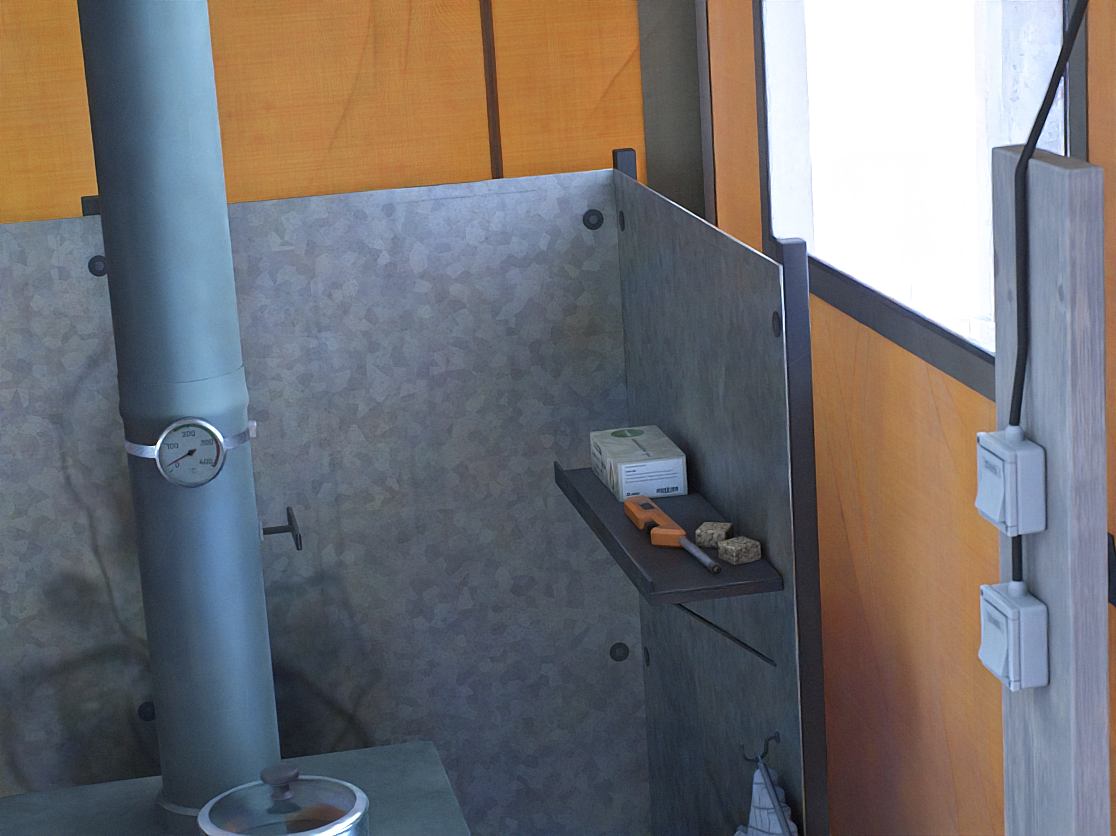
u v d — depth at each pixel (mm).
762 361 2363
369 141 3013
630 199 2882
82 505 2921
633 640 3099
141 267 2371
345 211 2903
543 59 3033
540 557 3049
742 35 2857
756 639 2506
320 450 2963
